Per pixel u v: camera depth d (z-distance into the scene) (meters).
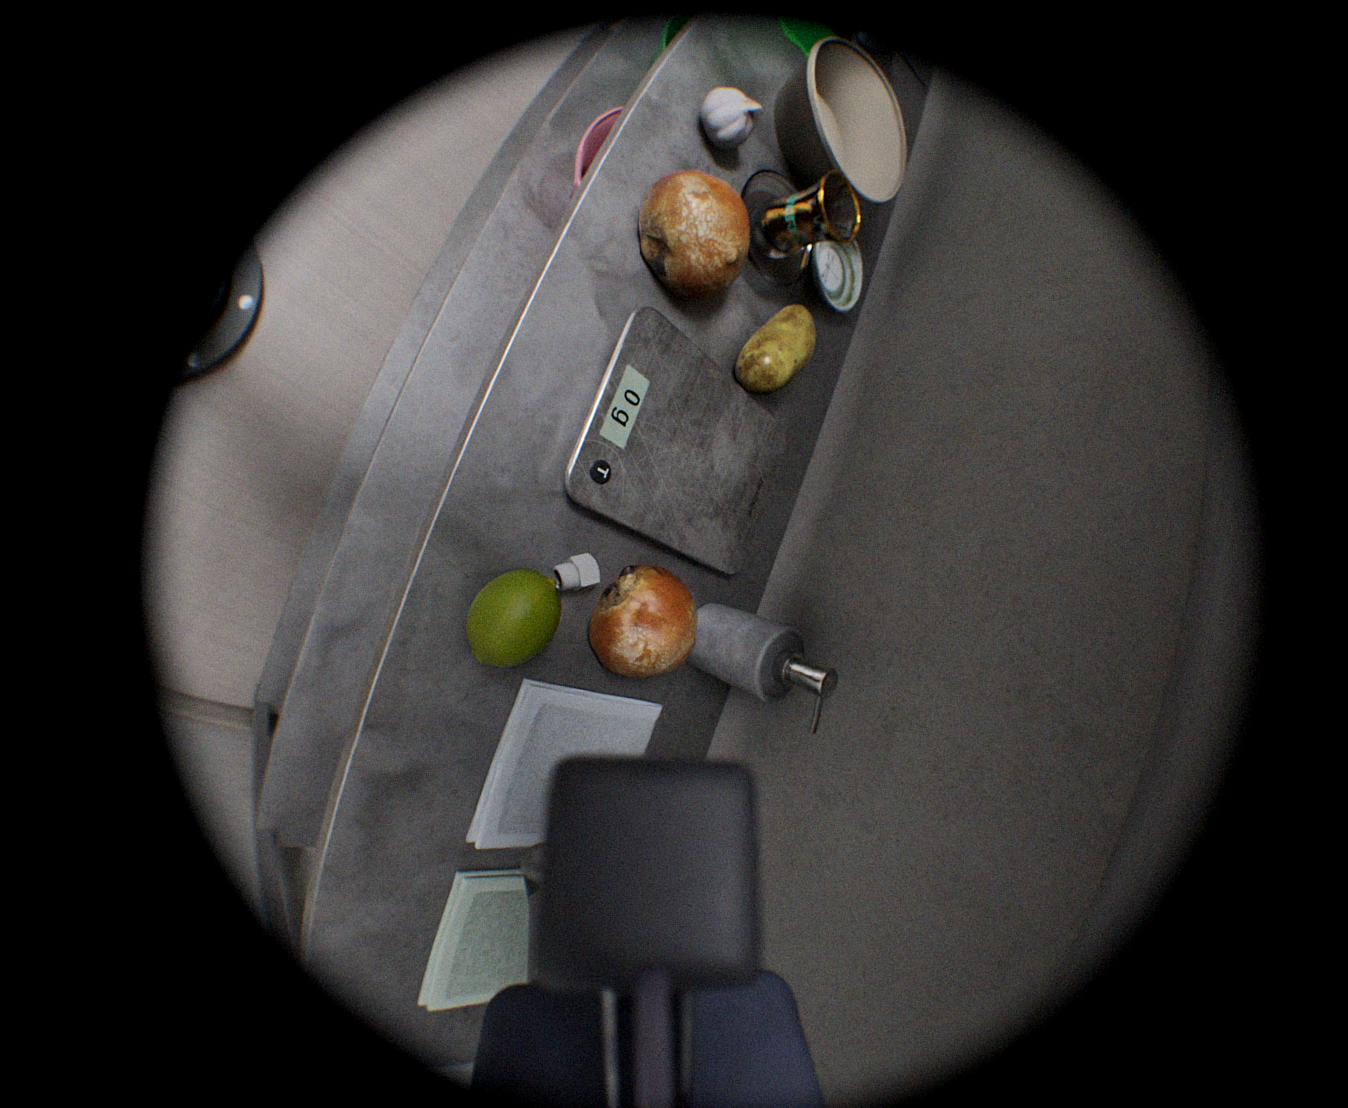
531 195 0.669
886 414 0.535
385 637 0.318
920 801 0.397
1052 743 0.347
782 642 0.441
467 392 0.674
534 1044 0.086
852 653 0.480
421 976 0.362
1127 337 0.383
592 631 0.403
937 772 0.396
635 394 0.386
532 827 0.404
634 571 0.419
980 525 0.433
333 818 0.303
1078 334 0.414
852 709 0.463
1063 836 0.322
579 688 0.424
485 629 0.310
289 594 0.926
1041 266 0.455
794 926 0.431
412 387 0.624
